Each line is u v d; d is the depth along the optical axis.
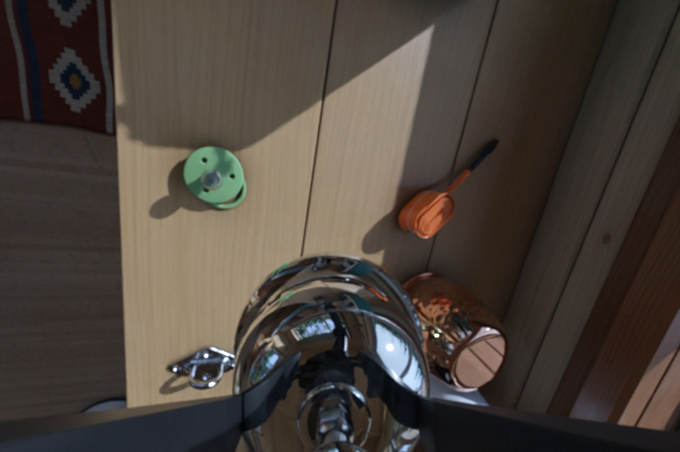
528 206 0.348
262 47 0.218
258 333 0.091
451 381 0.254
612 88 0.300
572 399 0.302
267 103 0.230
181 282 0.252
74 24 0.759
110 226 0.928
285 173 0.251
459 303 0.269
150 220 0.230
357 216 0.284
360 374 0.082
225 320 0.276
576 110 0.325
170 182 0.226
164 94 0.208
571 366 0.305
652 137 0.268
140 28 0.194
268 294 0.119
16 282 0.898
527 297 0.371
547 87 0.304
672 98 0.258
